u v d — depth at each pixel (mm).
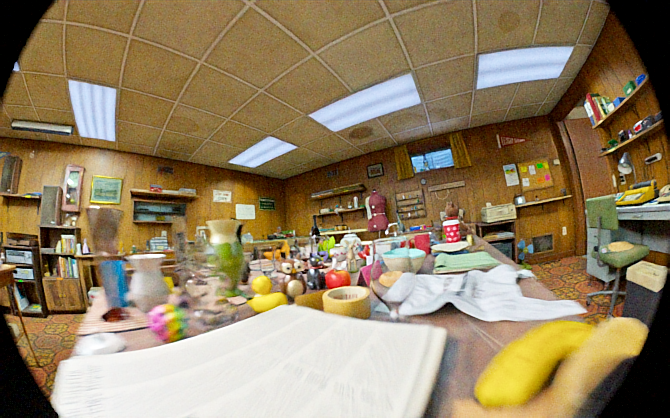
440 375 140
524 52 796
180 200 2525
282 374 155
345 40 1065
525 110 1665
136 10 364
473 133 2362
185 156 2489
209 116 1711
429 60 1217
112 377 63
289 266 456
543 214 1710
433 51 1110
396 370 147
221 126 1953
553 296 174
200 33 766
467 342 182
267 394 122
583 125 1082
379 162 3245
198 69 1067
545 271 1372
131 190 1724
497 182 2161
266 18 806
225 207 3213
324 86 1576
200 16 643
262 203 3944
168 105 1334
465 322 232
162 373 112
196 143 2197
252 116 1894
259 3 686
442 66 1265
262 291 392
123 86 852
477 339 179
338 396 121
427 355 159
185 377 120
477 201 2332
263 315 320
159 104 1269
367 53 1194
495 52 931
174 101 1313
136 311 281
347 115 2095
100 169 1444
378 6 771
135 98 1050
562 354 52
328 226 3766
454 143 2492
